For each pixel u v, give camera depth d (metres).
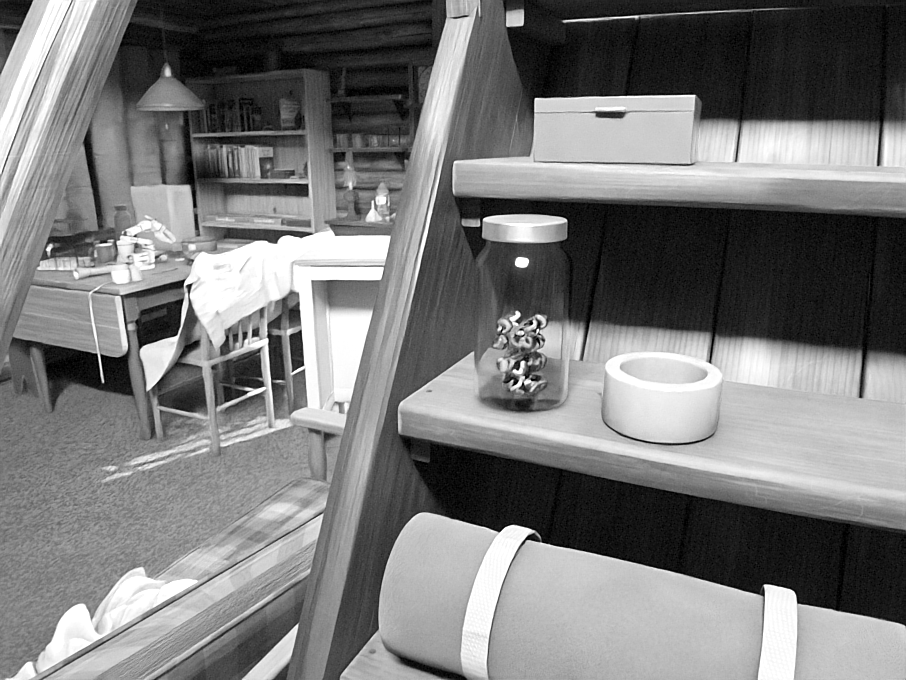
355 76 4.309
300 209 4.740
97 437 3.085
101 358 4.241
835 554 0.642
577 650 0.483
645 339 0.769
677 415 0.527
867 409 0.603
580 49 0.901
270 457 2.894
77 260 3.160
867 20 0.762
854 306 0.693
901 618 0.607
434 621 0.531
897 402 0.655
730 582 0.672
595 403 0.625
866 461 0.504
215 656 0.716
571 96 0.888
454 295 0.713
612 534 0.728
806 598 0.642
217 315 2.672
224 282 2.735
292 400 3.326
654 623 0.477
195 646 0.694
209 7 4.397
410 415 0.620
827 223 0.724
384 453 0.614
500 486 0.790
